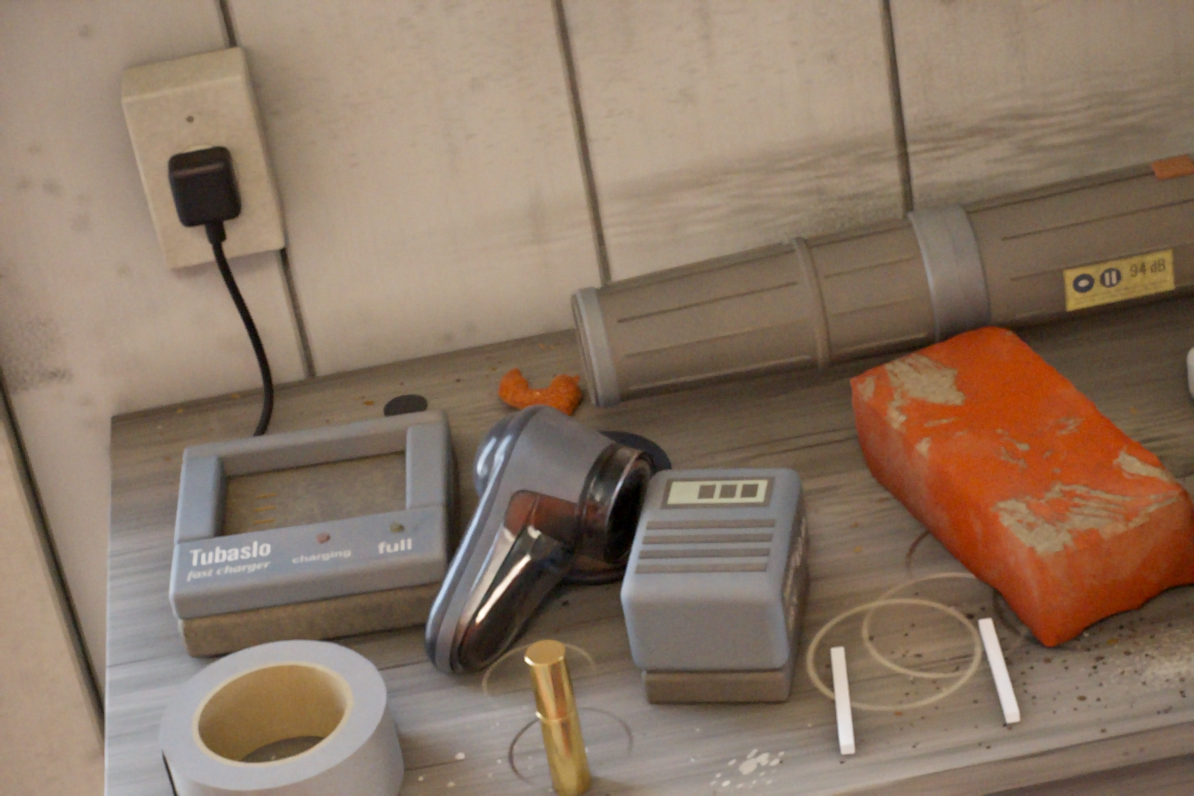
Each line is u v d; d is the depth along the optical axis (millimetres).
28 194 1855
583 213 1909
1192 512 1643
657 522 1647
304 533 1733
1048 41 1879
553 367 1919
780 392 1865
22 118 1827
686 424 1853
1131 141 1925
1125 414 1800
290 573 1707
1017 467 1670
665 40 1849
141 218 1874
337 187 1878
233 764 1588
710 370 1783
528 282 1932
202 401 1945
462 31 1830
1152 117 1917
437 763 1643
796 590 1648
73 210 1865
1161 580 1652
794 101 1882
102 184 1858
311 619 1720
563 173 1892
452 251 1913
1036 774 1592
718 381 1794
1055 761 1588
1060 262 1776
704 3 1838
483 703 1676
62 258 1883
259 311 1920
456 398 1908
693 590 1603
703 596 1602
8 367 1921
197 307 1914
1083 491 1646
